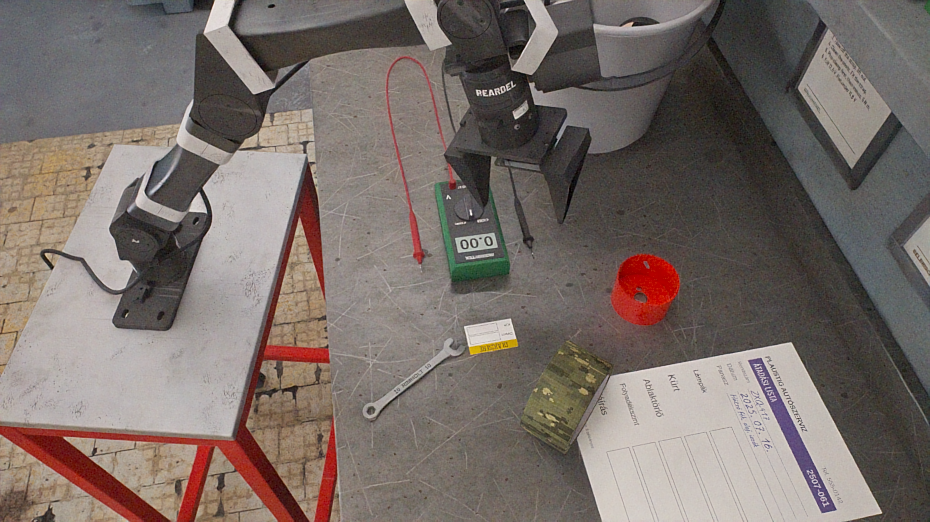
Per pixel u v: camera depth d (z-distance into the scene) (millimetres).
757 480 756
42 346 874
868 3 426
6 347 1826
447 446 776
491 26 577
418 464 764
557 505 740
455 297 889
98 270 941
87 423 816
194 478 1427
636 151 1041
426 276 908
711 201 985
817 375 830
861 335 820
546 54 614
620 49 852
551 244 939
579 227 956
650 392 815
